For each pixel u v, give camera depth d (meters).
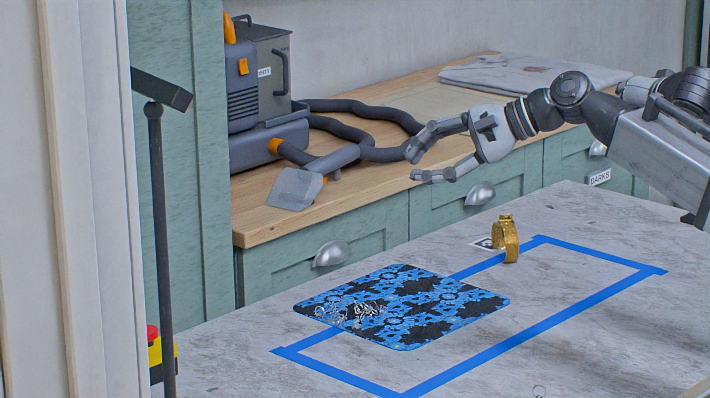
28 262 1.264
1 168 1.222
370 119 3.360
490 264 2.744
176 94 1.921
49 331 1.297
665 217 2.974
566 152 3.424
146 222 2.520
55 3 1.212
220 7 2.527
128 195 1.337
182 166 2.553
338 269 2.730
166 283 2.080
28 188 1.247
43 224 1.267
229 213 2.651
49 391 1.312
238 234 2.683
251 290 2.738
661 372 2.307
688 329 2.459
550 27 4.179
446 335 2.448
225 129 2.599
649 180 1.998
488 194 3.187
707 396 2.342
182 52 2.496
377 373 2.316
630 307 2.548
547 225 2.938
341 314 2.479
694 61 4.781
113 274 1.338
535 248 2.819
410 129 3.216
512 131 2.117
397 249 2.823
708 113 2.060
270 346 2.415
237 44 2.913
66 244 1.275
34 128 1.238
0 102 1.207
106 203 1.314
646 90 2.168
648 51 4.599
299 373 2.319
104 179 1.306
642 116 2.013
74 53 1.237
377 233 2.988
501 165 3.243
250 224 2.714
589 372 2.310
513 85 3.542
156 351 2.274
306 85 3.489
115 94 1.294
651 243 2.837
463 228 2.927
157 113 1.994
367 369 2.330
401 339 2.430
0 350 1.274
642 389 2.253
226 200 2.639
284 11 3.382
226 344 2.424
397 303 2.571
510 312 2.534
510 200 3.311
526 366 2.333
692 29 4.727
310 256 2.839
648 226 2.926
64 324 1.304
